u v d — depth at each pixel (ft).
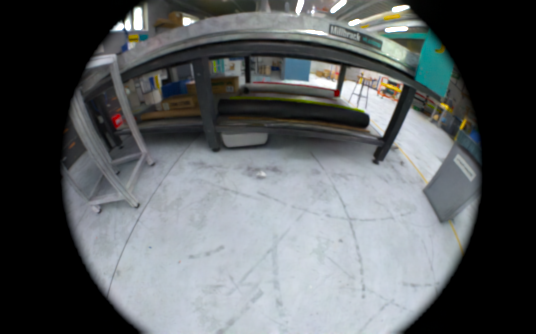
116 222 1.755
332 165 3.324
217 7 12.901
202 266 1.589
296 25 1.441
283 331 1.011
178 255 1.641
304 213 2.345
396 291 1.159
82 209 1.629
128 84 6.290
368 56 1.699
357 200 2.542
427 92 1.537
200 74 2.214
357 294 1.289
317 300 1.308
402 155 3.936
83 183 2.228
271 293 1.402
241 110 3.259
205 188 2.658
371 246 1.817
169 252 1.644
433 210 2.159
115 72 1.366
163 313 0.938
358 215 2.284
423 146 4.819
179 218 2.112
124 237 1.599
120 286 0.957
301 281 1.522
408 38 1.422
